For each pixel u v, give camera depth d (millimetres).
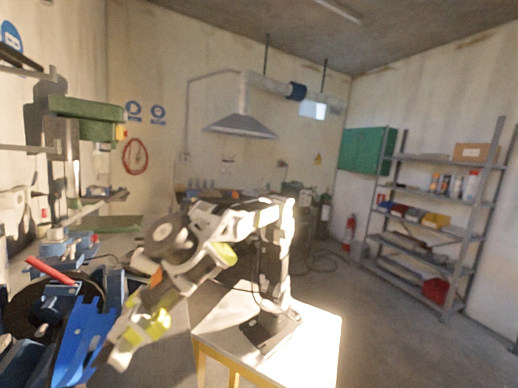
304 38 2577
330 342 670
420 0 1805
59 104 991
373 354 1592
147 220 1410
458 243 2227
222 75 2662
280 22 2316
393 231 2688
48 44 1100
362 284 2497
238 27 2497
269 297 643
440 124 2399
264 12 2179
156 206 2634
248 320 709
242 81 2333
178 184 2534
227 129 2159
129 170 2432
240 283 917
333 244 3589
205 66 2558
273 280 634
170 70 2410
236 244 2690
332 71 3362
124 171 2412
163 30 2308
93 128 1082
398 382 1405
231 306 777
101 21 1972
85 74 1616
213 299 1984
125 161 2397
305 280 2452
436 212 2413
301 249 3004
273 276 629
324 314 788
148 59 2302
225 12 2248
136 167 2456
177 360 523
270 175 3251
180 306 697
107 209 2373
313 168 3586
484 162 1833
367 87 3279
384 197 2980
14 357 383
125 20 2155
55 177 1209
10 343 469
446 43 2366
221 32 2560
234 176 3000
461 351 1706
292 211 2976
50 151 710
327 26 2296
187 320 645
